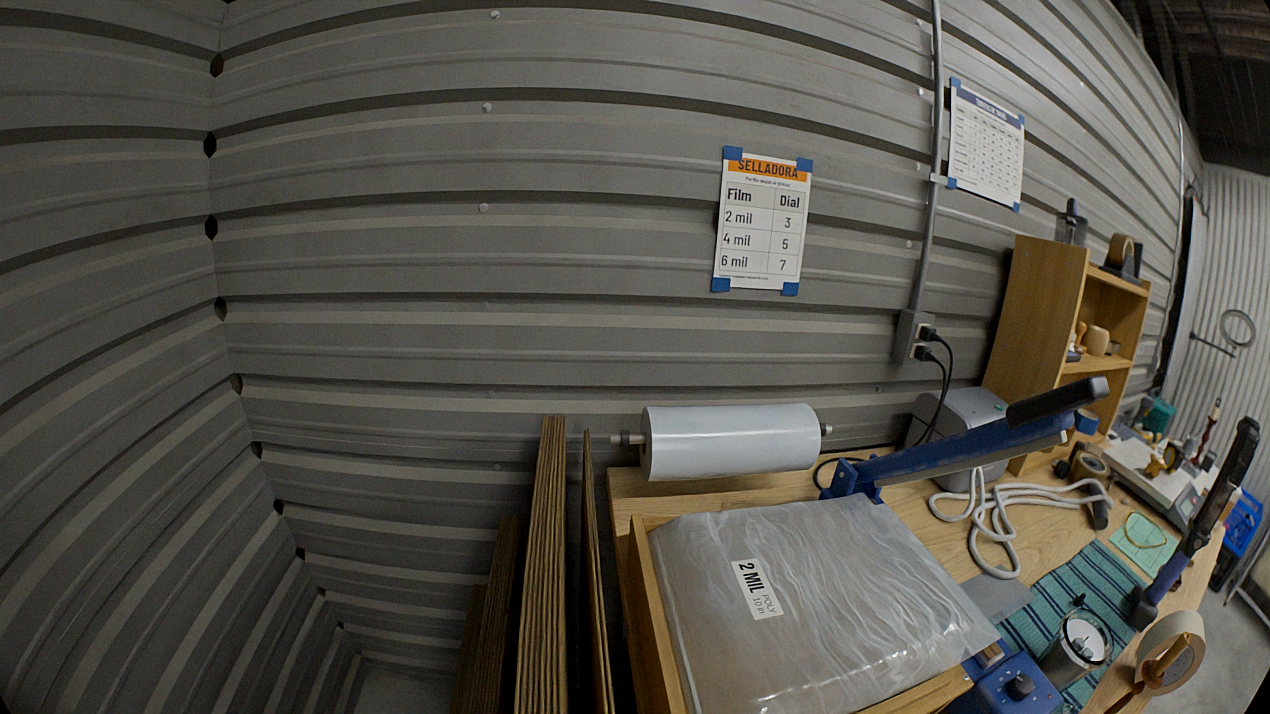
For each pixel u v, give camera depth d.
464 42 0.480
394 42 0.462
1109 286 0.701
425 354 0.622
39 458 0.134
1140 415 0.911
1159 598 0.177
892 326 0.727
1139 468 0.466
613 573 0.850
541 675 0.237
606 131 0.551
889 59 0.544
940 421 0.640
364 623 0.829
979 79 0.560
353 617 0.819
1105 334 0.612
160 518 0.346
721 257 0.626
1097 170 0.656
